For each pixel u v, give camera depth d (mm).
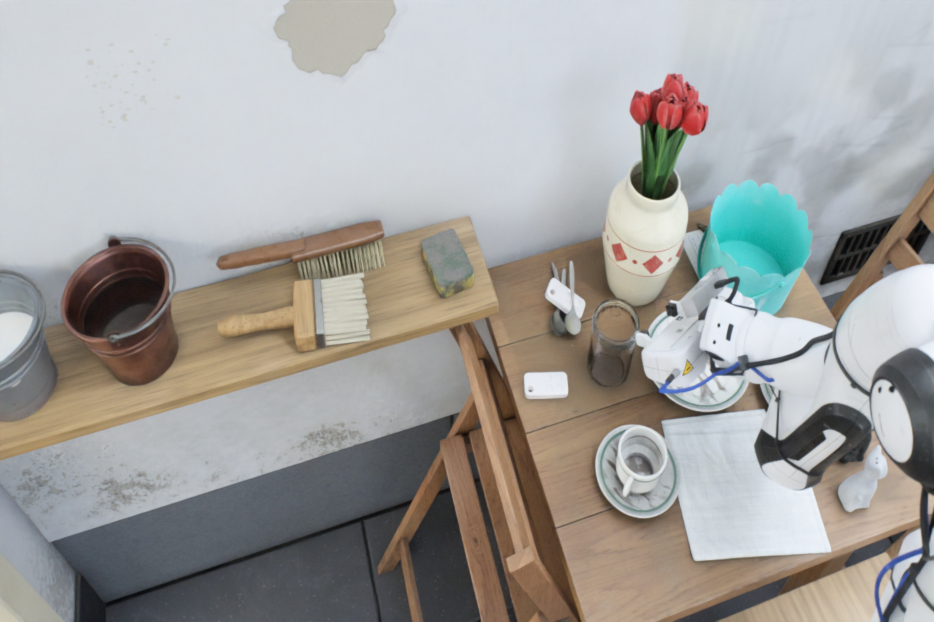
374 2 1094
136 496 1661
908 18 1457
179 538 1820
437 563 1963
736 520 1220
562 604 1274
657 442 1235
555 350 1397
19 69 999
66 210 1155
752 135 1532
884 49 1491
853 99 1558
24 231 1155
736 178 1604
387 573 1949
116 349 1121
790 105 1510
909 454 738
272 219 1289
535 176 1417
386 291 1325
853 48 1462
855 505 1215
